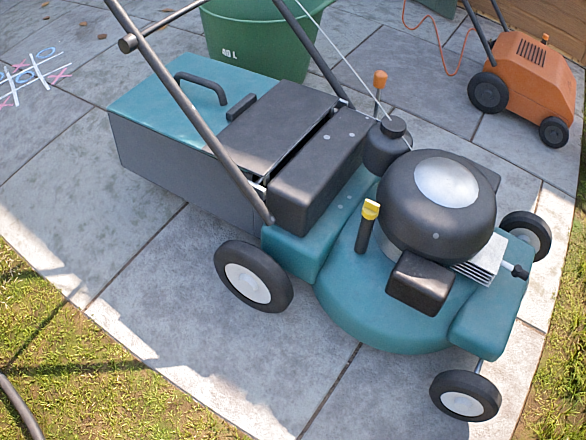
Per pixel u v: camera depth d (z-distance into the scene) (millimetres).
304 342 1089
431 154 977
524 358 1063
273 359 1059
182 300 1142
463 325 942
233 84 1202
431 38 2044
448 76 1835
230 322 1113
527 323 1131
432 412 982
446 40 2058
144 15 2083
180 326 1098
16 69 1803
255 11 1744
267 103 1134
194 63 1276
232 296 1157
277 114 1104
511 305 973
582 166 1544
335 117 1127
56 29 2038
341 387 1022
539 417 956
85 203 1321
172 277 1182
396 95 1712
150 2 2184
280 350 1074
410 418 974
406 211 893
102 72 1757
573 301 1168
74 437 894
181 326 1098
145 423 937
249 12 1741
